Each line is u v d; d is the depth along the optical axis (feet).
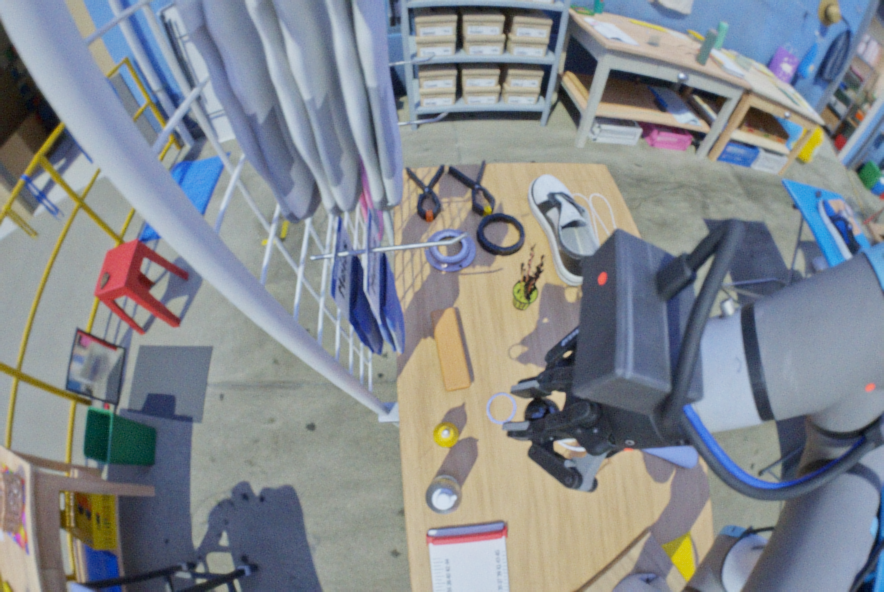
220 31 0.309
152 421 3.990
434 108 6.234
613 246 0.415
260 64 0.425
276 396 4.238
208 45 0.332
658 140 6.291
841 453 0.230
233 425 4.036
